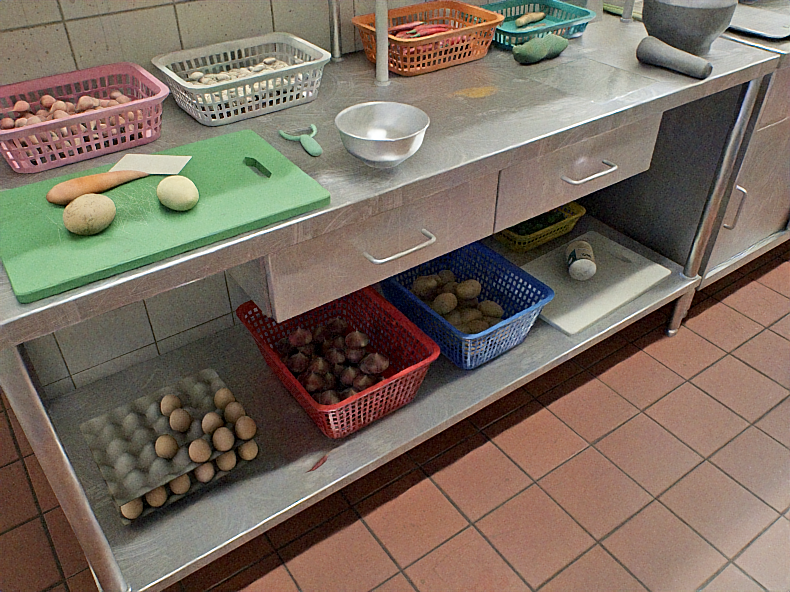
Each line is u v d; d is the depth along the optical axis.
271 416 1.525
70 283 0.846
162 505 1.327
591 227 2.158
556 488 1.637
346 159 1.138
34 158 1.077
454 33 1.418
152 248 0.896
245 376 1.626
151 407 1.427
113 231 0.929
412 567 1.475
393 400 1.494
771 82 1.628
